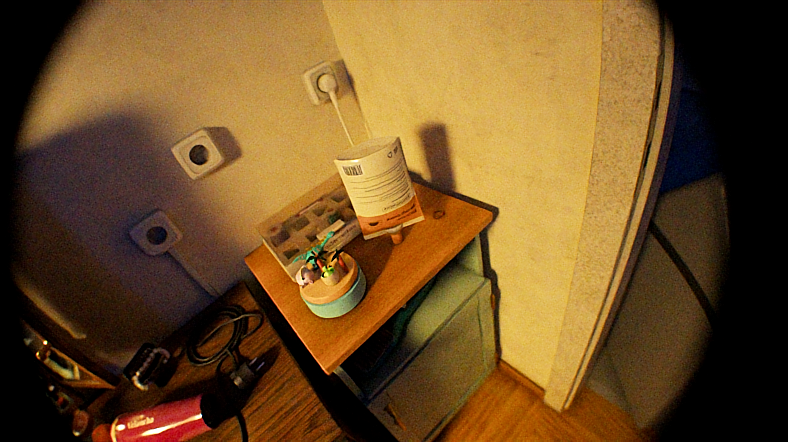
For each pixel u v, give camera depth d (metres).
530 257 0.661
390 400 0.677
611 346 0.991
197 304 0.748
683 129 1.726
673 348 0.633
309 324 0.553
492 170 0.598
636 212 0.425
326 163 0.829
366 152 0.510
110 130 0.522
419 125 0.684
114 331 0.643
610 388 0.952
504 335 0.973
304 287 0.523
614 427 0.863
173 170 0.615
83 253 0.558
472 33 0.453
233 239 0.748
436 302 0.738
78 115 0.481
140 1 0.474
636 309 0.802
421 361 0.695
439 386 0.832
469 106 0.547
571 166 0.461
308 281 0.532
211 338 0.664
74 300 0.571
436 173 0.742
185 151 0.596
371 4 0.567
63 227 0.521
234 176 0.696
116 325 0.642
